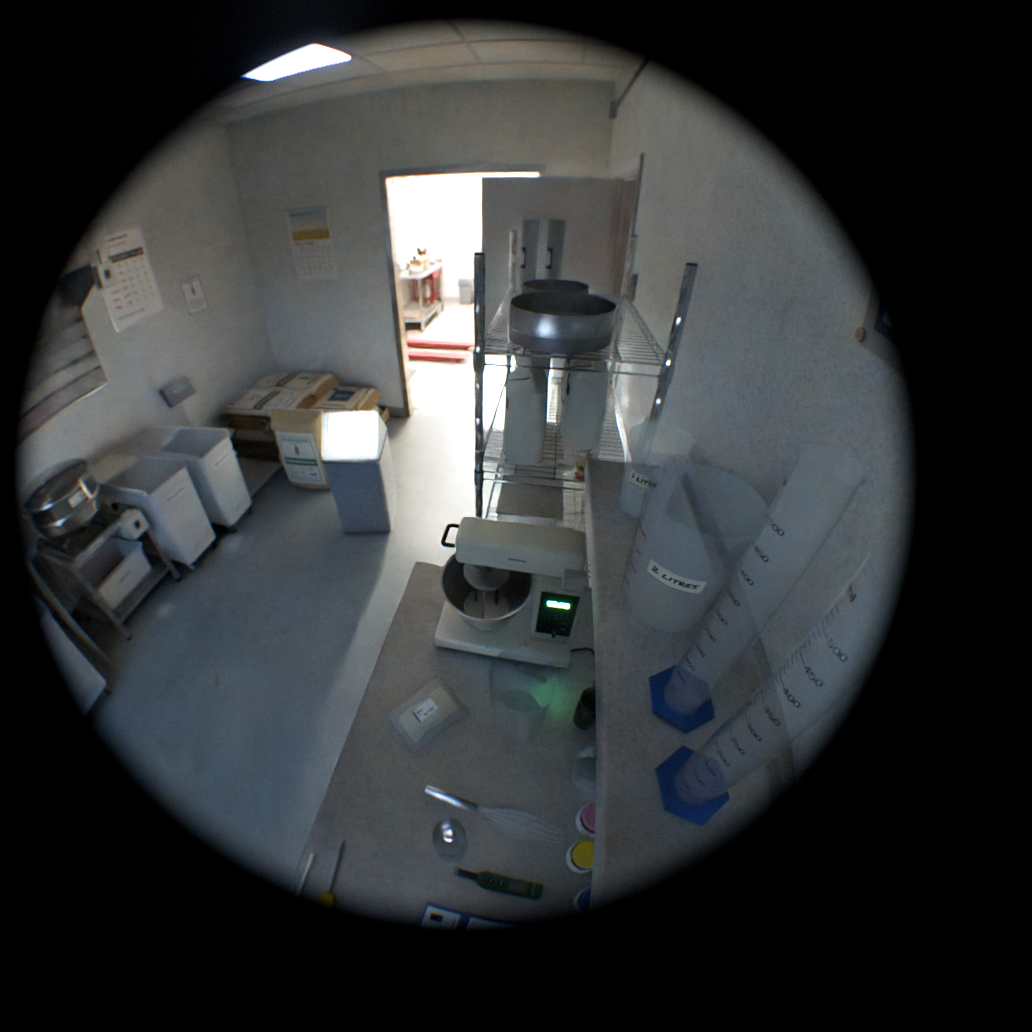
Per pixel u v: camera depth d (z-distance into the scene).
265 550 2.609
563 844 0.689
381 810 0.771
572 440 1.167
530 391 0.994
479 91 2.427
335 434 2.353
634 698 0.468
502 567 0.952
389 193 2.970
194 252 2.837
